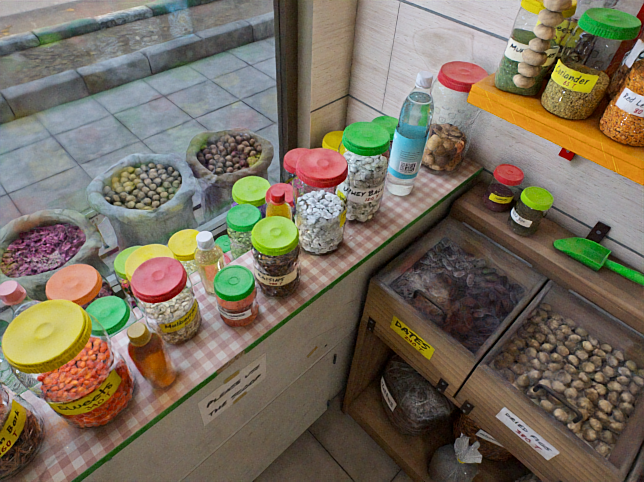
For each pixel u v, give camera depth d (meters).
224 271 0.735
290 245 0.725
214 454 0.983
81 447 0.631
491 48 0.974
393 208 1.016
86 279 0.952
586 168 0.954
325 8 1.111
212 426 0.882
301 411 1.302
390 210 1.011
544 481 0.889
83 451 0.628
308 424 1.460
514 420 0.857
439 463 1.331
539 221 1.003
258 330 0.777
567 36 0.740
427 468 1.423
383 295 0.983
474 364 0.862
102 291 1.018
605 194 0.952
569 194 1.013
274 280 0.773
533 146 1.018
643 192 0.894
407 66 1.165
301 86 1.274
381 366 1.572
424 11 1.048
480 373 0.862
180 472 0.901
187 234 1.118
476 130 1.109
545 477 0.879
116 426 0.654
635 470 0.731
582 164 0.956
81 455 0.624
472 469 1.312
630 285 0.948
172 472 0.871
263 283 0.795
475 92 0.786
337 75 1.295
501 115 0.771
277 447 1.343
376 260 1.012
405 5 1.077
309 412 1.377
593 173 0.948
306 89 1.264
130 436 0.645
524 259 1.042
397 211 1.009
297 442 1.543
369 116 1.367
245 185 1.192
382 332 1.075
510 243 1.049
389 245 1.017
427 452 1.457
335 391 1.549
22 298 0.663
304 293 0.838
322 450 1.529
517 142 1.043
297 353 0.992
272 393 1.026
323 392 1.359
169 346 0.748
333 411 1.625
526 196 0.976
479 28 0.972
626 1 0.758
